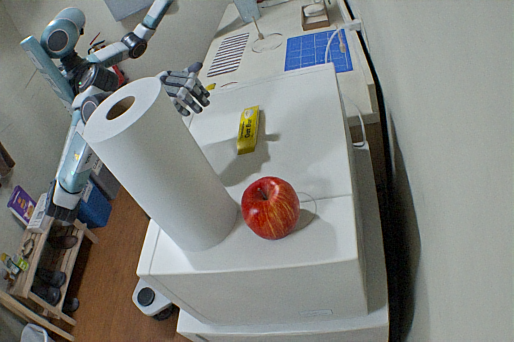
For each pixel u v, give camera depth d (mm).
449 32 180
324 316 594
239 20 1550
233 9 1693
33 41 760
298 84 691
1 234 1706
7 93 1845
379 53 654
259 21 1464
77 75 904
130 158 369
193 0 1820
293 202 444
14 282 1603
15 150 1927
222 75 1230
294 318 609
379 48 628
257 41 1326
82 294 1994
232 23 1551
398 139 668
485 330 170
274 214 434
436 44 222
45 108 2248
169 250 529
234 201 549
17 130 1953
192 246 498
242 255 480
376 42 651
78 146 669
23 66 1992
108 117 389
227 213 501
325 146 558
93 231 2345
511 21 88
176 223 456
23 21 1822
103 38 2018
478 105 165
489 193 170
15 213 1792
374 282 647
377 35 597
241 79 1167
